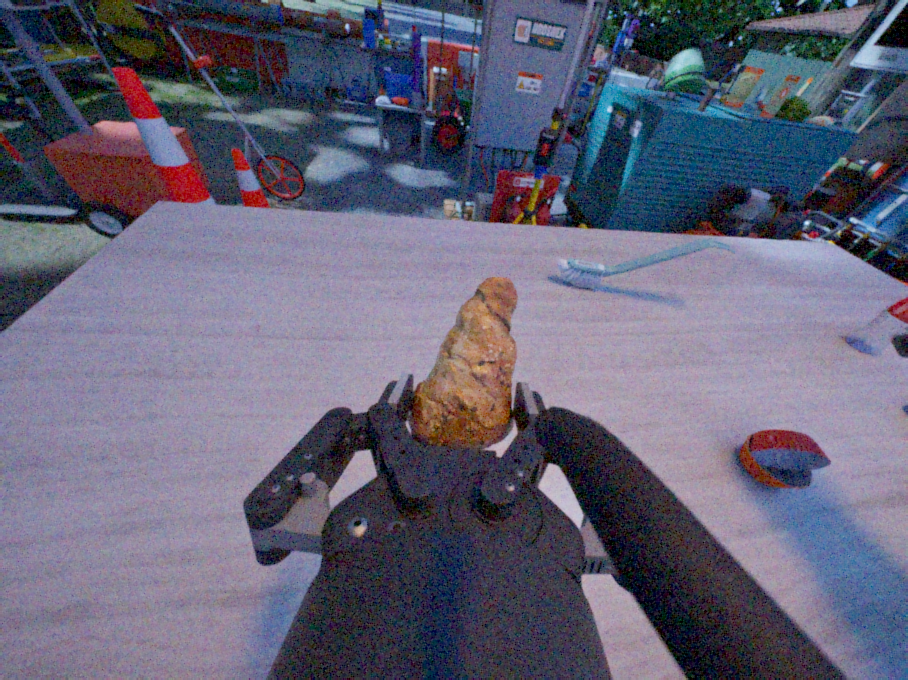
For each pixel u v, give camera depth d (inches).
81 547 10.19
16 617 9.02
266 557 3.97
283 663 2.16
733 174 76.66
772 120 69.06
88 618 9.18
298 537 3.84
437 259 24.35
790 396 19.40
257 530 3.80
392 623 2.01
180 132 72.51
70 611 9.22
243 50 174.65
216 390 14.47
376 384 15.86
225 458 12.55
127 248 20.25
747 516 13.89
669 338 21.65
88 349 15.00
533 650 1.99
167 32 161.95
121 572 9.92
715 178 76.80
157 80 156.70
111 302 17.10
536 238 28.98
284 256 21.95
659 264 28.81
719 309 25.02
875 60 112.90
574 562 3.49
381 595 2.19
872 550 13.65
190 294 18.29
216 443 12.89
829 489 15.38
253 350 16.24
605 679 2.22
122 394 13.75
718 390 18.90
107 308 16.79
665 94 80.95
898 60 107.81
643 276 26.93
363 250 23.79
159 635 9.13
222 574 10.19
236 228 23.44
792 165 77.26
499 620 2.06
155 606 9.51
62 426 12.56
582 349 19.70
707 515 13.67
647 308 23.74
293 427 13.78
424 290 21.53
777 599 11.89
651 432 16.19
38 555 9.94
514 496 3.83
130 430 12.79
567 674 1.98
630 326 21.96
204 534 10.83
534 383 17.31
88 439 12.36
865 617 11.91
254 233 23.33
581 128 201.01
